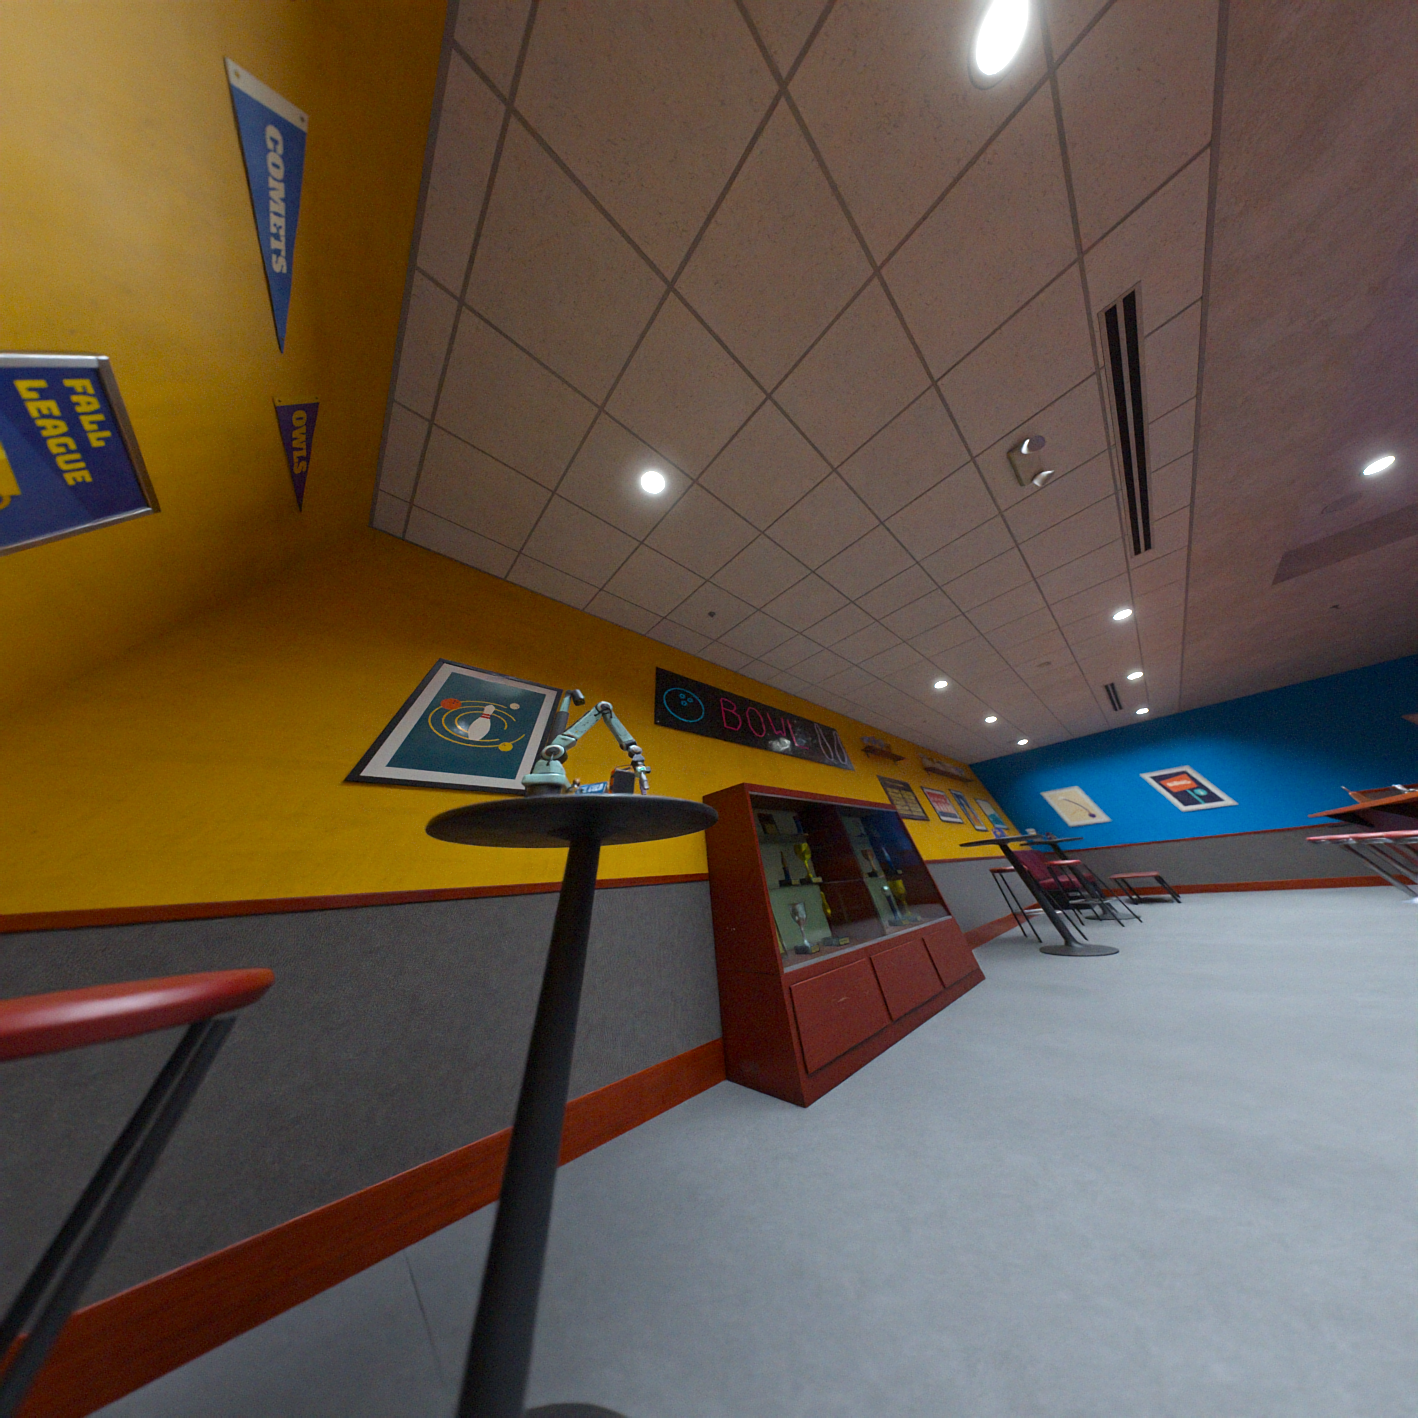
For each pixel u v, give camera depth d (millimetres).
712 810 925
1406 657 5066
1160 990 1894
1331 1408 472
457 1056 1057
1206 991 1826
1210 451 2167
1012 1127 1022
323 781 1271
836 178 1210
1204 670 4922
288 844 1124
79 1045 417
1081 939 3194
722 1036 1522
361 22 797
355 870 1177
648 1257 754
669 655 3307
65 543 859
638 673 2833
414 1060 1007
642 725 2472
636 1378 566
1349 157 1260
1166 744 6323
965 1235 737
